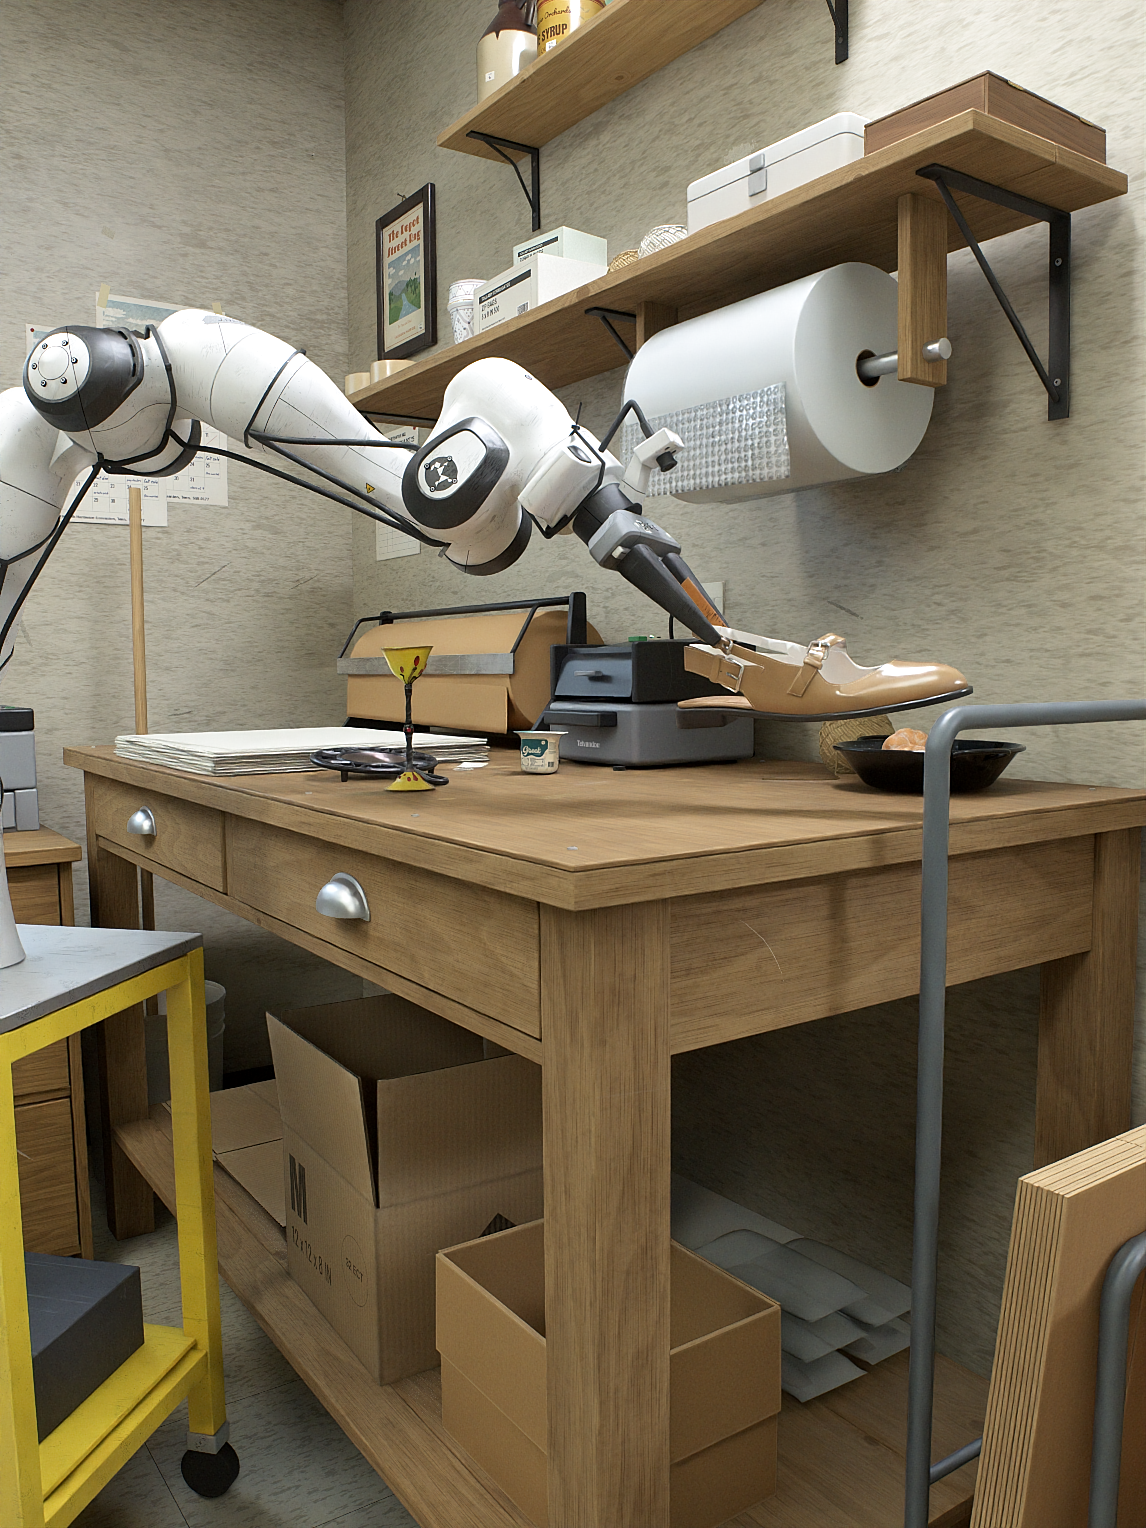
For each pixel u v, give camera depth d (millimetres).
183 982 1403
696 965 907
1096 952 1207
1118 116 1232
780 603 1692
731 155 1718
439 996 1047
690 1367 1073
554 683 1665
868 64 1501
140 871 2632
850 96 1529
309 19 2711
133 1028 2144
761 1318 1121
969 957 1097
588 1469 883
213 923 2734
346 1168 1385
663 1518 914
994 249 1369
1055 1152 1258
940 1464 1011
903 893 1037
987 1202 1454
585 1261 870
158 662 2624
